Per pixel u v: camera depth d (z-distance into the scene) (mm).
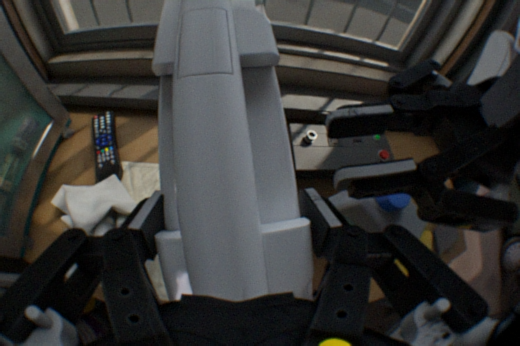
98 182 330
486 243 751
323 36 479
